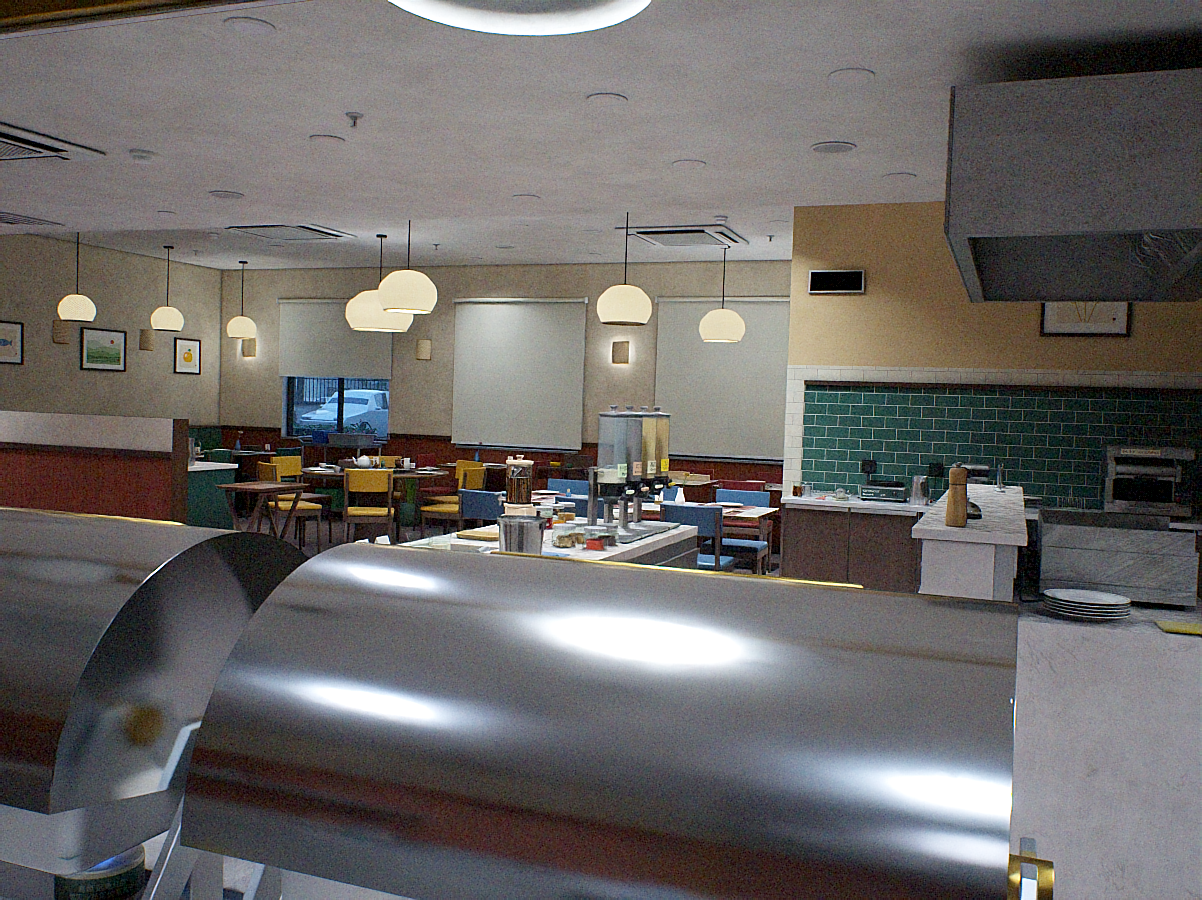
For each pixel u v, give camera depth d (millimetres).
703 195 5321
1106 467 5999
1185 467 5851
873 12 2820
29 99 3961
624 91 3605
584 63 3323
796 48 3120
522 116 3964
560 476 11499
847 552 6366
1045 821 2828
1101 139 2873
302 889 832
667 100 3693
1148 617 2949
